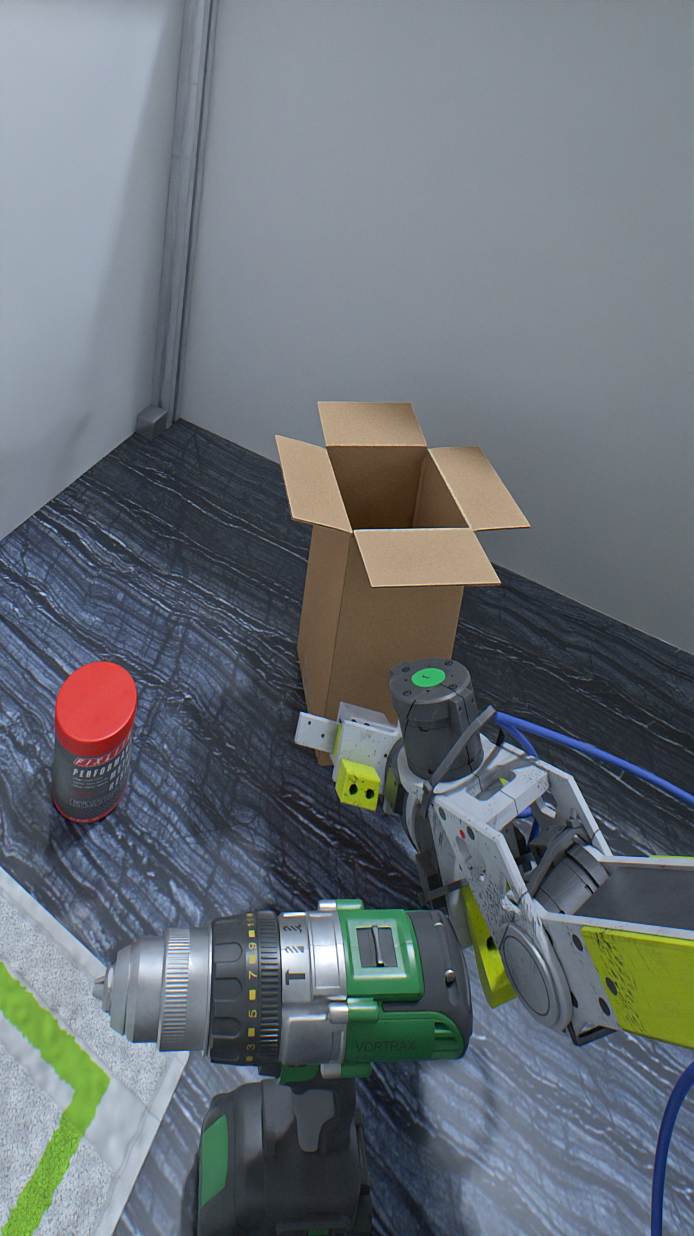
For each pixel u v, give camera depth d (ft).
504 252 3.056
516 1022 1.753
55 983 1.727
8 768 2.191
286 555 3.135
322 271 3.496
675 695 2.666
